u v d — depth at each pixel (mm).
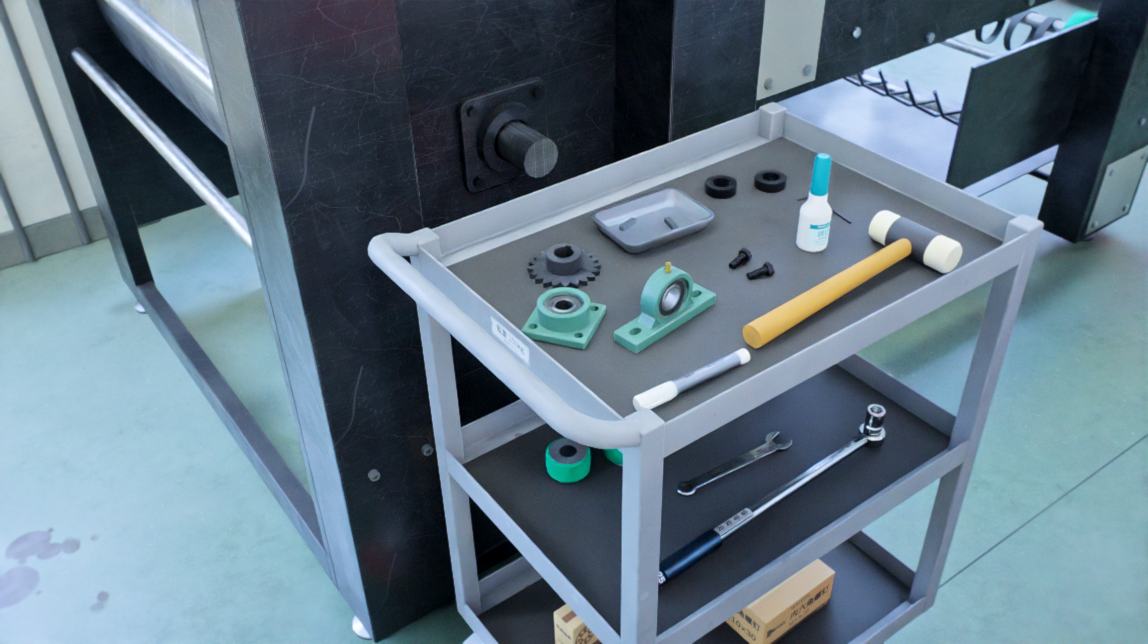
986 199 3009
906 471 1453
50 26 2128
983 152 2418
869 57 1813
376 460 1530
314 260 1298
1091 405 2270
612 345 1147
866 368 1601
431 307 1096
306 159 1224
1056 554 1933
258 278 2738
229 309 2624
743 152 1522
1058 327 2502
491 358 1019
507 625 1660
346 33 1179
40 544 1997
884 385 1582
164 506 2071
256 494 2092
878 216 1292
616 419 994
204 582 1913
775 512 1394
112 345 2509
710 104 1597
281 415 2288
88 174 2443
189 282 2728
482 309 1161
